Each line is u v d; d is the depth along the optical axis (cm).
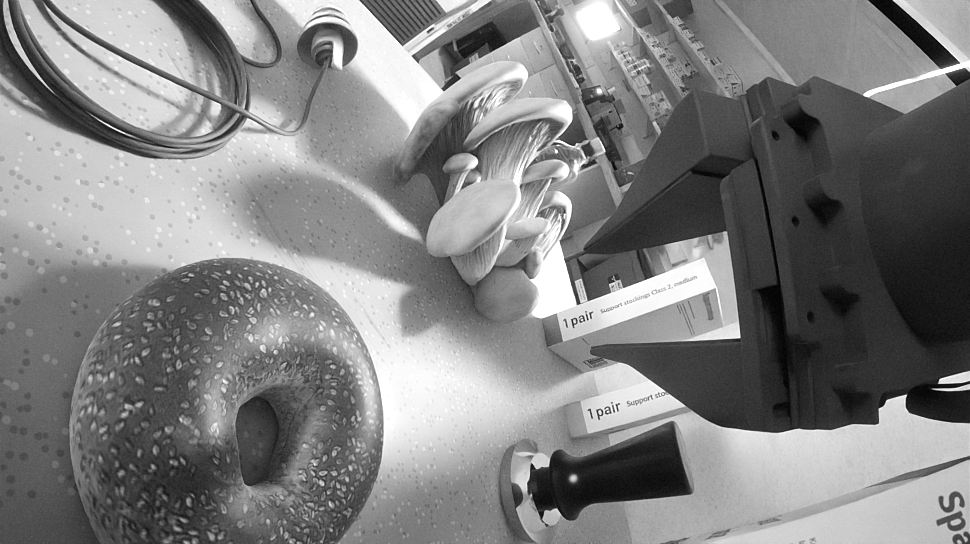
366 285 19.3
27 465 6.4
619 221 14.8
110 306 9.3
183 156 12.3
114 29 11.2
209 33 14.7
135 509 6.6
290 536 9.3
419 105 32.2
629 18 327.3
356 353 13.1
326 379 12.1
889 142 7.8
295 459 10.9
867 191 8.1
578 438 35.9
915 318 7.6
